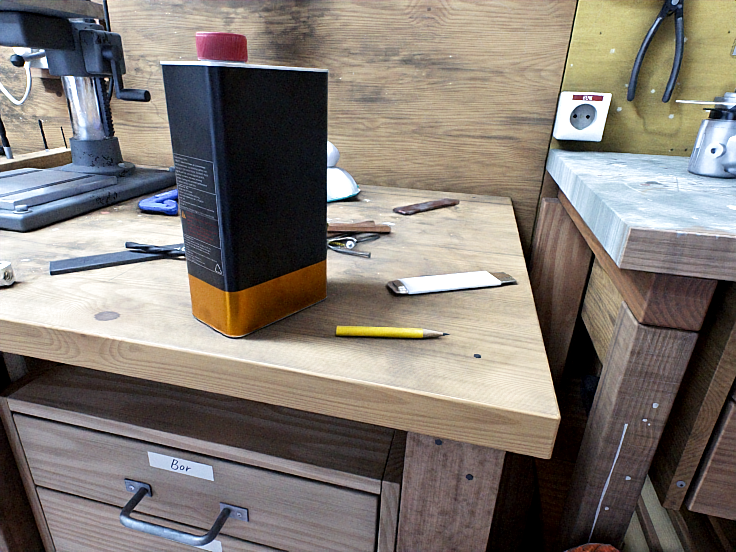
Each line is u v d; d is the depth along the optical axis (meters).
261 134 0.315
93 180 0.686
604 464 0.442
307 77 0.332
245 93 0.296
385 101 0.829
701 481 0.433
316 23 0.808
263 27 0.832
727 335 0.384
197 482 0.482
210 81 0.281
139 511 0.532
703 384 0.410
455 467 0.348
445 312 0.406
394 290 0.433
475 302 0.427
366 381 0.309
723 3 0.667
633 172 0.587
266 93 0.309
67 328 0.360
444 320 0.392
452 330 0.376
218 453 0.459
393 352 0.343
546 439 0.291
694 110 0.723
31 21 0.615
